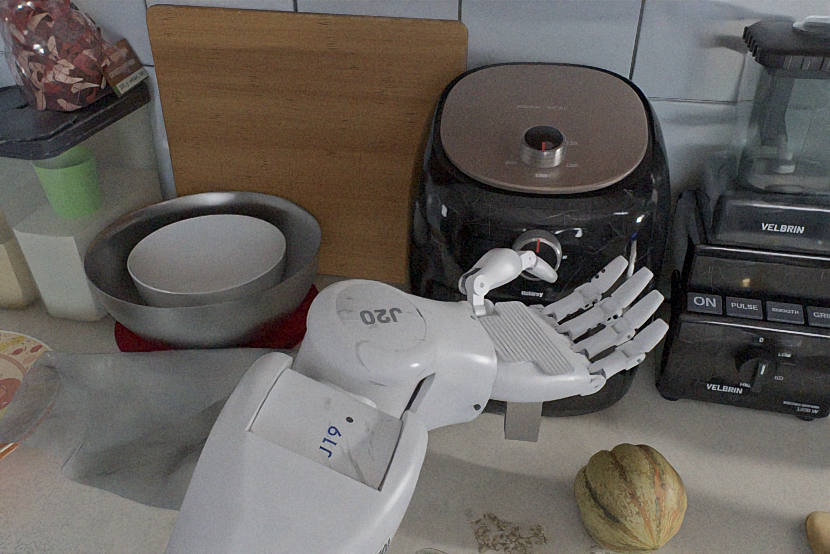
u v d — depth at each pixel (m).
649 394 0.829
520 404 0.680
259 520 0.297
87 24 0.862
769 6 0.767
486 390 0.438
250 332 0.826
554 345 0.496
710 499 0.704
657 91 0.838
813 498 0.706
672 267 0.839
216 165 0.996
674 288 0.785
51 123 0.829
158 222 0.977
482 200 0.671
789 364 0.754
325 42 0.877
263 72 0.914
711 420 0.794
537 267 0.535
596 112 0.737
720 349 0.764
